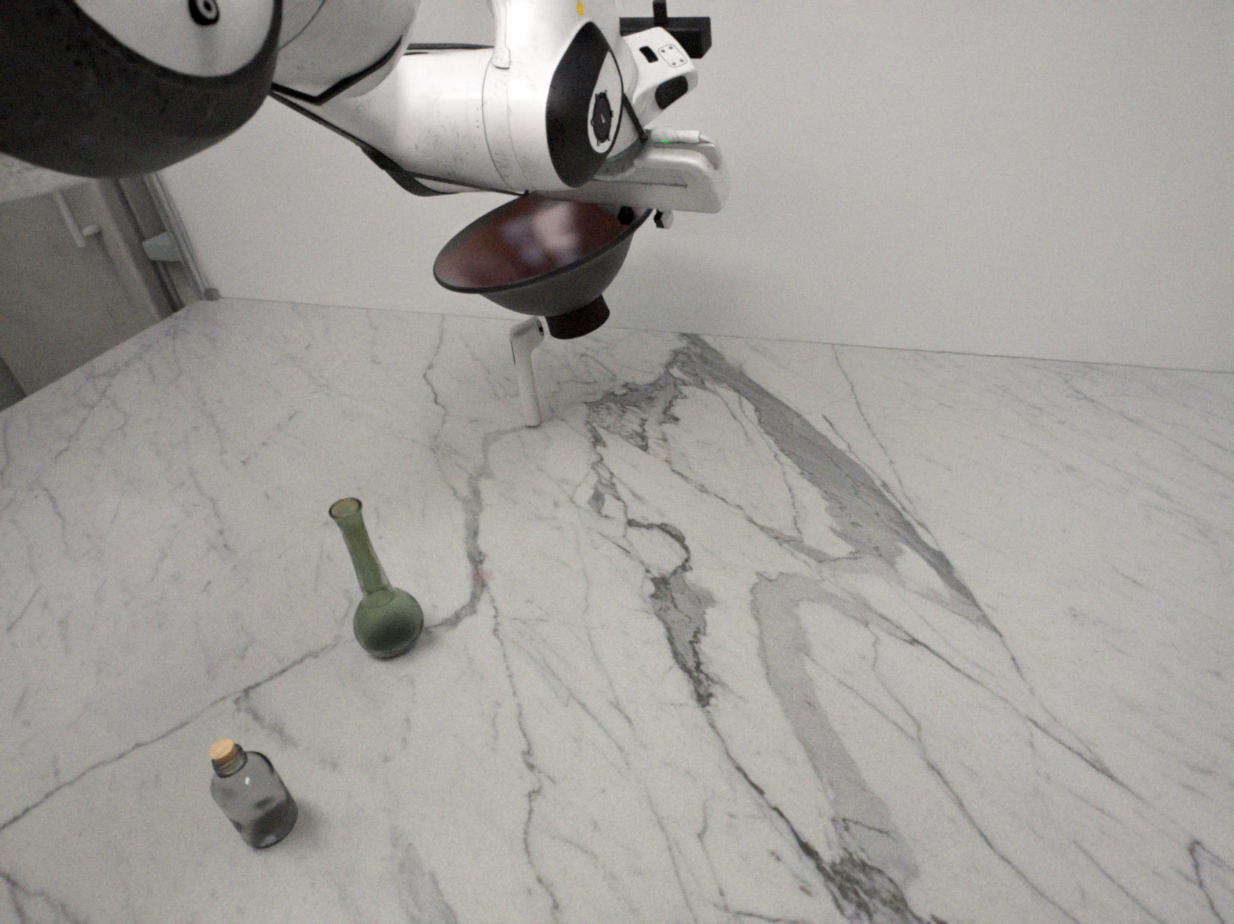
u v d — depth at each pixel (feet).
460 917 1.654
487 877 1.719
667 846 1.756
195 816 1.875
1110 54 2.760
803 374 3.488
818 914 1.624
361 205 3.933
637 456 3.022
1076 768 1.866
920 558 2.480
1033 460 2.878
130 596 2.513
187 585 2.542
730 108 3.192
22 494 3.010
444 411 3.372
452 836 1.800
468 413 3.349
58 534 2.795
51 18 0.472
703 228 3.532
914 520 2.633
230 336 4.107
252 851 1.796
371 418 3.353
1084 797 1.807
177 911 1.696
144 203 5.445
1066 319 3.356
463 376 3.625
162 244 5.258
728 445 3.054
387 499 2.871
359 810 1.865
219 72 0.578
